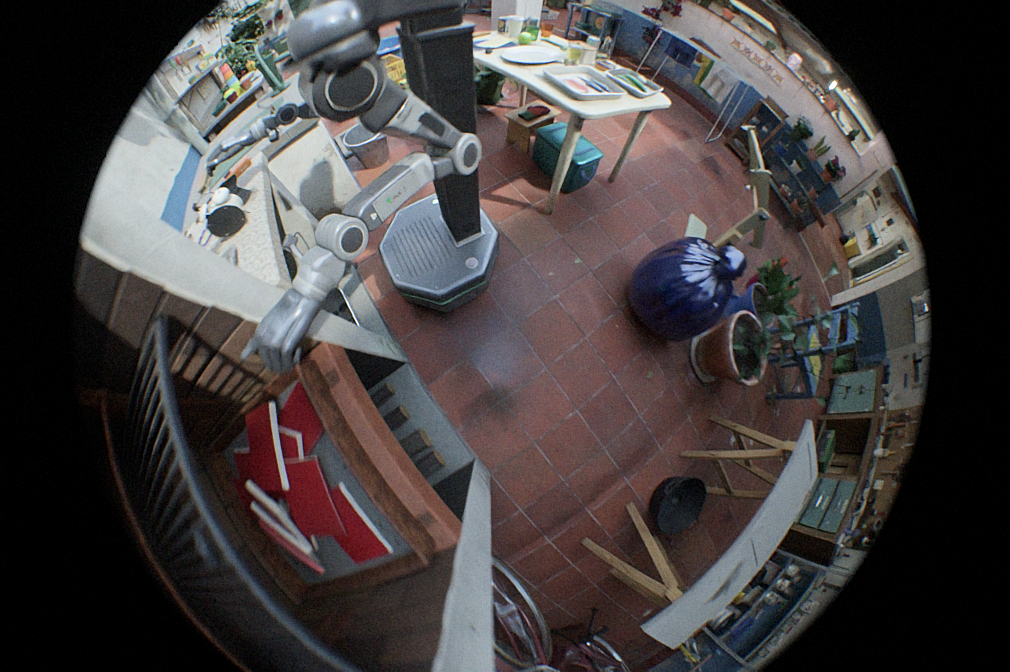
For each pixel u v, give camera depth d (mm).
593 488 1050
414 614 214
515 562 954
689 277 791
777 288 849
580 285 1249
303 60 109
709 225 1404
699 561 919
